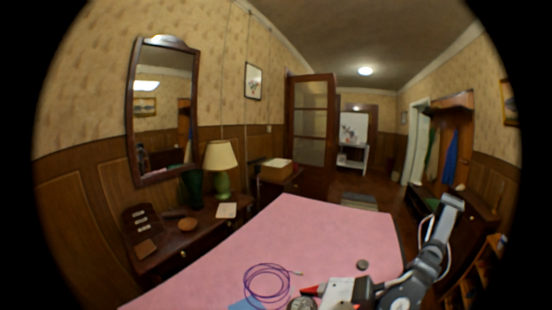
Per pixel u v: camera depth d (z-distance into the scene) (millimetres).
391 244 568
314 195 2230
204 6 639
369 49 1733
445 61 817
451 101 944
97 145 346
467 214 429
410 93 2463
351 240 668
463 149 778
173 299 291
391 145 3982
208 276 448
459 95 729
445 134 1198
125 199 503
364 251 572
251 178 1530
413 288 75
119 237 431
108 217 391
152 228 516
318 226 816
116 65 335
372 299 103
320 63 2751
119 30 244
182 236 571
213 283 420
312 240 701
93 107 288
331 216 909
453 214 151
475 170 539
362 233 708
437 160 1369
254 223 847
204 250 1038
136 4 226
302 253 615
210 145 863
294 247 657
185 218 675
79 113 215
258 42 1306
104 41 197
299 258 585
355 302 104
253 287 429
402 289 85
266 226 823
